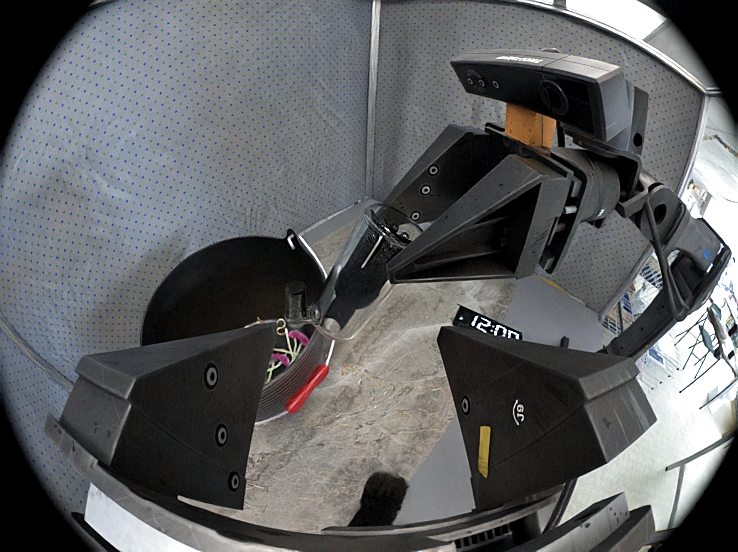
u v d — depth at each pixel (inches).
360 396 18.16
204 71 12.34
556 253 4.96
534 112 3.75
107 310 13.68
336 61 21.80
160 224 16.70
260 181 23.80
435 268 5.62
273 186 25.48
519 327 23.10
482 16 14.28
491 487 2.17
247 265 18.88
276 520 10.41
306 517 10.97
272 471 13.19
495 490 2.06
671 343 28.33
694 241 3.96
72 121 4.96
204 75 12.60
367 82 27.29
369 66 25.70
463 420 3.38
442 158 5.72
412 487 13.07
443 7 15.52
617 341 11.97
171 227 17.84
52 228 6.68
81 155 7.15
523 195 4.10
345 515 11.38
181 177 16.20
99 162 8.91
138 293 16.65
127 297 15.69
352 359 20.48
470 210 4.32
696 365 40.23
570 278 25.78
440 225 4.74
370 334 22.33
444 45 19.16
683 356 46.65
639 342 9.72
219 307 19.03
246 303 20.76
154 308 12.71
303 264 17.45
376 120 31.43
